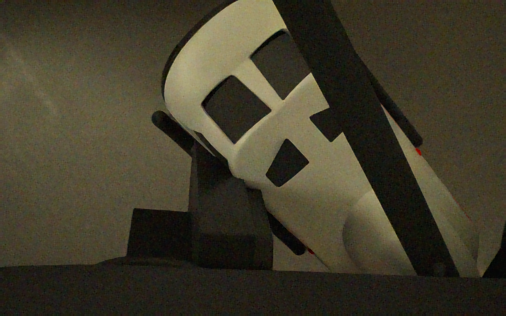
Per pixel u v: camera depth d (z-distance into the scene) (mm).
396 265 99
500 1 216
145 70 235
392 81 224
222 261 77
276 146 92
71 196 244
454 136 223
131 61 236
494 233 224
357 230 99
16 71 243
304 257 234
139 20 234
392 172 81
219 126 93
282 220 98
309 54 72
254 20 92
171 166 238
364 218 98
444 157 224
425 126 224
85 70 239
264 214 86
